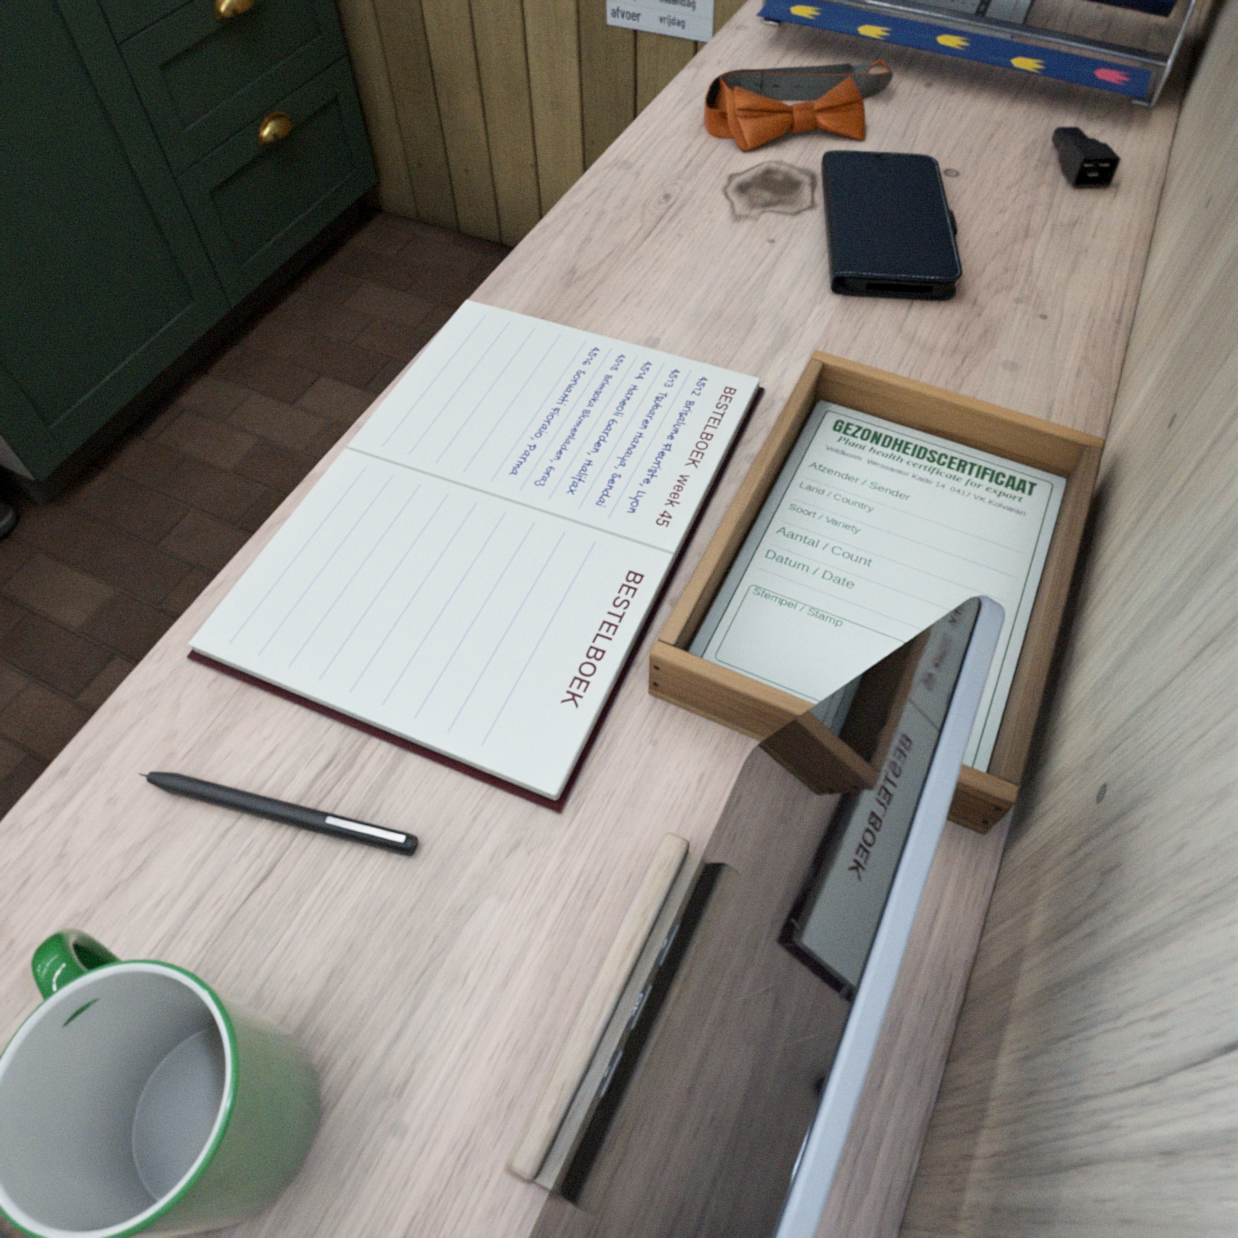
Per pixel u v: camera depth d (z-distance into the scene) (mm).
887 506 489
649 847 399
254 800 404
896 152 686
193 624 470
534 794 411
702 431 526
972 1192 265
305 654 444
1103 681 348
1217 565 274
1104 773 304
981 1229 246
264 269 1918
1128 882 247
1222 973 180
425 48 1827
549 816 408
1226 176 472
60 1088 291
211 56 1605
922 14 787
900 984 364
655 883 364
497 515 492
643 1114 272
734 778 417
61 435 1612
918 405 511
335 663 441
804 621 448
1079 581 460
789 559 470
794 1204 174
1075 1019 244
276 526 506
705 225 663
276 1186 311
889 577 462
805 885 257
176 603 1577
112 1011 301
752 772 380
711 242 651
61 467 1715
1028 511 486
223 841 403
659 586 466
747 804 360
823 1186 176
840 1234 316
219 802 406
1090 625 403
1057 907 297
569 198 686
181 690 447
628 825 405
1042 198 680
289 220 1941
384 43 1860
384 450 521
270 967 372
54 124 1391
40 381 1541
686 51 1594
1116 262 634
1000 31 798
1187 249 506
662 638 413
